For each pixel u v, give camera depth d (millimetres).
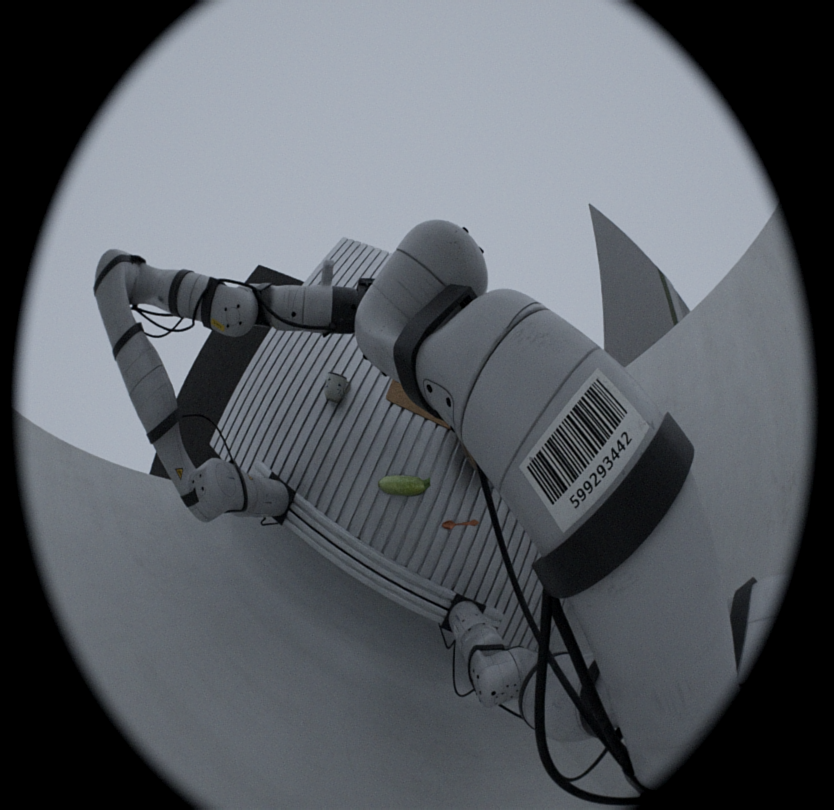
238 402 726
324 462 692
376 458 706
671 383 528
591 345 67
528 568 625
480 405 82
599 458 50
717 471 245
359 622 759
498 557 636
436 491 689
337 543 590
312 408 750
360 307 148
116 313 141
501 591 611
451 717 397
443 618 546
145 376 208
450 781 167
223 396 1586
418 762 217
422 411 752
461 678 626
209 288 252
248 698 196
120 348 160
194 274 244
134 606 126
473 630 400
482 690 242
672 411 500
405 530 651
